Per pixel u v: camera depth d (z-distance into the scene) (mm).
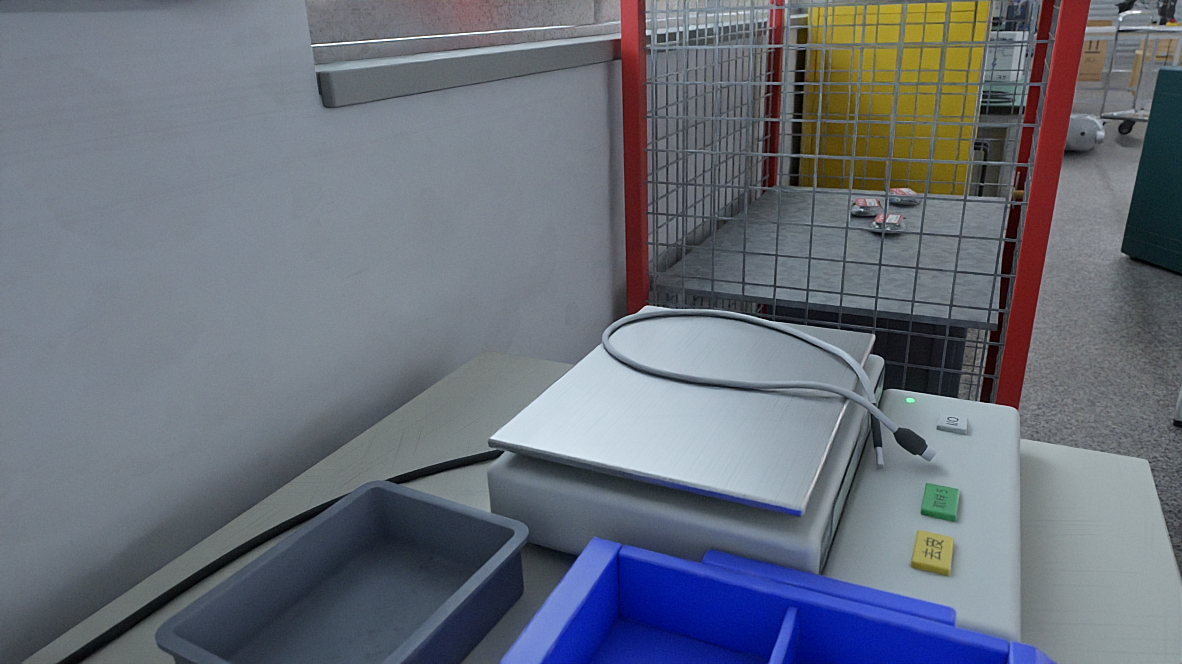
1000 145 2922
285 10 684
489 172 993
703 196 1609
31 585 554
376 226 821
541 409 598
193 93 616
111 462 595
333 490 673
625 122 1250
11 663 549
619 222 1367
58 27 523
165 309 619
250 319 693
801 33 2371
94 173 556
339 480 687
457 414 792
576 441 552
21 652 554
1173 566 546
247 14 650
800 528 485
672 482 504
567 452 539
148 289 604
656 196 1382
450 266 946
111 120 562
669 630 498
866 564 498
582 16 1381
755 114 2040
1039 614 509
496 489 566
